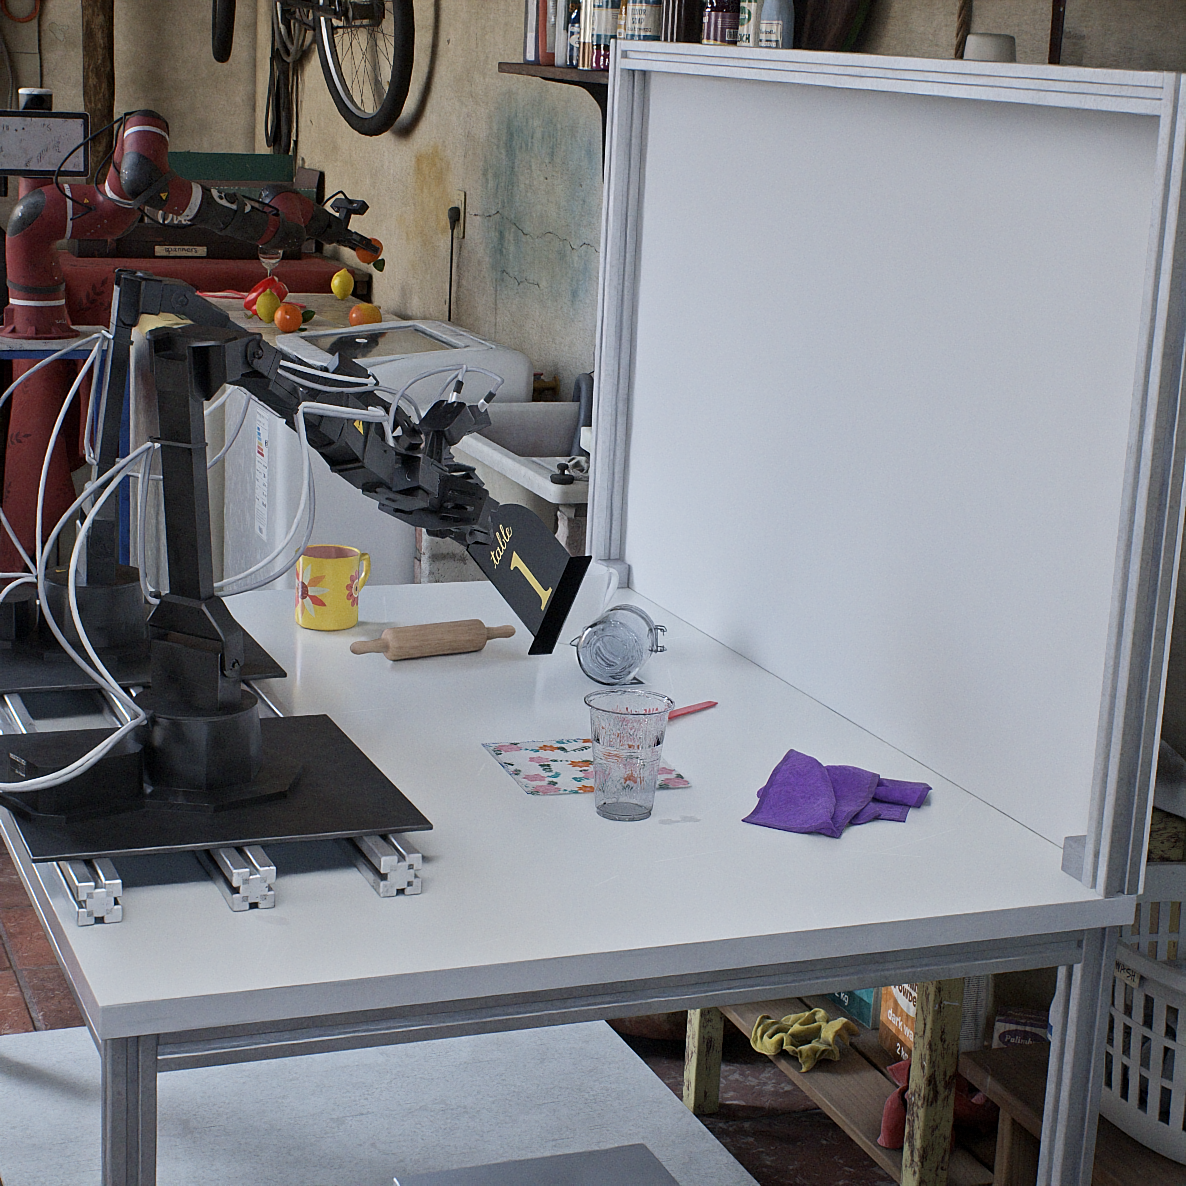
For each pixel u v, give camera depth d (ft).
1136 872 7.520
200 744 7.502
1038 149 7.889
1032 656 8.060
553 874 7.465
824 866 7.659
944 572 8.583
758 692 9.653
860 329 9.091
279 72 24.271
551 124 17.642
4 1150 9.856
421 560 16.291
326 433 7.922
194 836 7.201
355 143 22.694
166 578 19.504
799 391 9.593
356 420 8.107
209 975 6.553
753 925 7.120
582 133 17.052
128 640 9.233
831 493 9.373
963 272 8.368
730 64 9.824
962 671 8.495
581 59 15.392
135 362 20.426
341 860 7.496
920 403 8.690
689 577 10.688
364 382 9.346
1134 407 7.223
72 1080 10.526
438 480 8.434
